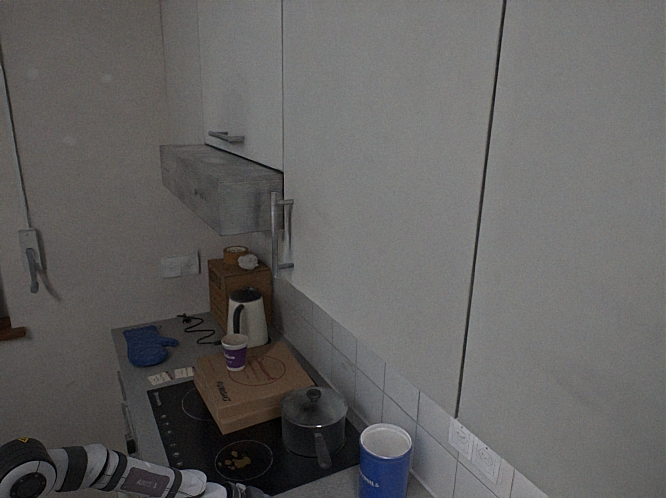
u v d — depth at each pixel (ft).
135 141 6.117
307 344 5.932
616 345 1.330
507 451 1.738
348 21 2.294
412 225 2.059
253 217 3.196
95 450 2.331
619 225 1.282
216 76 4.219
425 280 2.028
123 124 6.001
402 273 2.165
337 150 2.537
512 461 1.723
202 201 3.422
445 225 1.877
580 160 1.355
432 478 4.001
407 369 2.224
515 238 1.588
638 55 1.188
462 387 1.908
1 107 5.389
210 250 6.968
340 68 2.410
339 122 2.483
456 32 1.703
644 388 1.277
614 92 1.250
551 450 1.567
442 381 2.012
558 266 1.459
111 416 6.959
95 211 6.124
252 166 3.476
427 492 4.030
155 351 5.903
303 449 4.335
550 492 1.592
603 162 1.298
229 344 5.276
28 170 5.670
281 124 3.127
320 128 2.671
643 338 1.263
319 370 5.716
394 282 2.229
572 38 1.331
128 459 2.465
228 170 3.278
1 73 5.264
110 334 6.633
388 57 2.060
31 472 2.058
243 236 7.145
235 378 5.044
